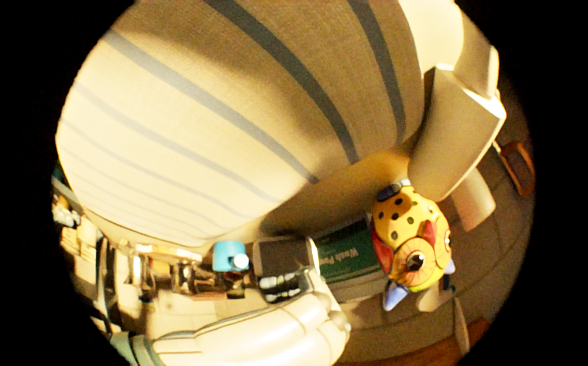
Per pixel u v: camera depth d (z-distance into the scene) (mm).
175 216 120
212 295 511
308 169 100
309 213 183
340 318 60
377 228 156
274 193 113
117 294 224
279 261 206
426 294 161
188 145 64
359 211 222
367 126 71
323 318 52
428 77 52
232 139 69
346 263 215
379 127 70
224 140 69
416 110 59
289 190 115
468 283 139
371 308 296
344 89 56
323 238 256
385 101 57
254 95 54
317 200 157
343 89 56
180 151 66
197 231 151
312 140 80
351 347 258
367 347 232
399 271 116
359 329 282
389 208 149
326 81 53
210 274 447
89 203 58
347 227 235
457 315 103
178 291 276
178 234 161
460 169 56
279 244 217
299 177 105
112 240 184
